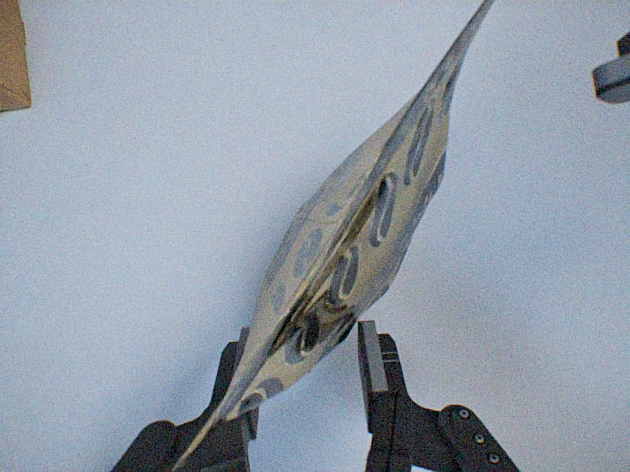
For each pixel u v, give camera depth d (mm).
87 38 278
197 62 276
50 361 267
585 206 266
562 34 272
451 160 269
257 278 267
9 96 258
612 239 264
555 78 270
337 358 263
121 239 270
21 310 269
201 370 265
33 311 269
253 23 277
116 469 126
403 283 265
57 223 272
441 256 266
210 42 277
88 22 279
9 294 270
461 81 272
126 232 271
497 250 265
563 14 273
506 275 264
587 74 270
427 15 275
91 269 270
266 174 271
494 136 269
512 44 272
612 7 272
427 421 141
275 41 276
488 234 266
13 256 271
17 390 266
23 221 272
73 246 271
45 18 280
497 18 273
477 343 262
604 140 268
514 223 266
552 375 260
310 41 275
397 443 129
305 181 270
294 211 269
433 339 263
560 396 259
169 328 267
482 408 260
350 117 272
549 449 258
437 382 261
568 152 268
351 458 260
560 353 261
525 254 265
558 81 270
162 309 267
